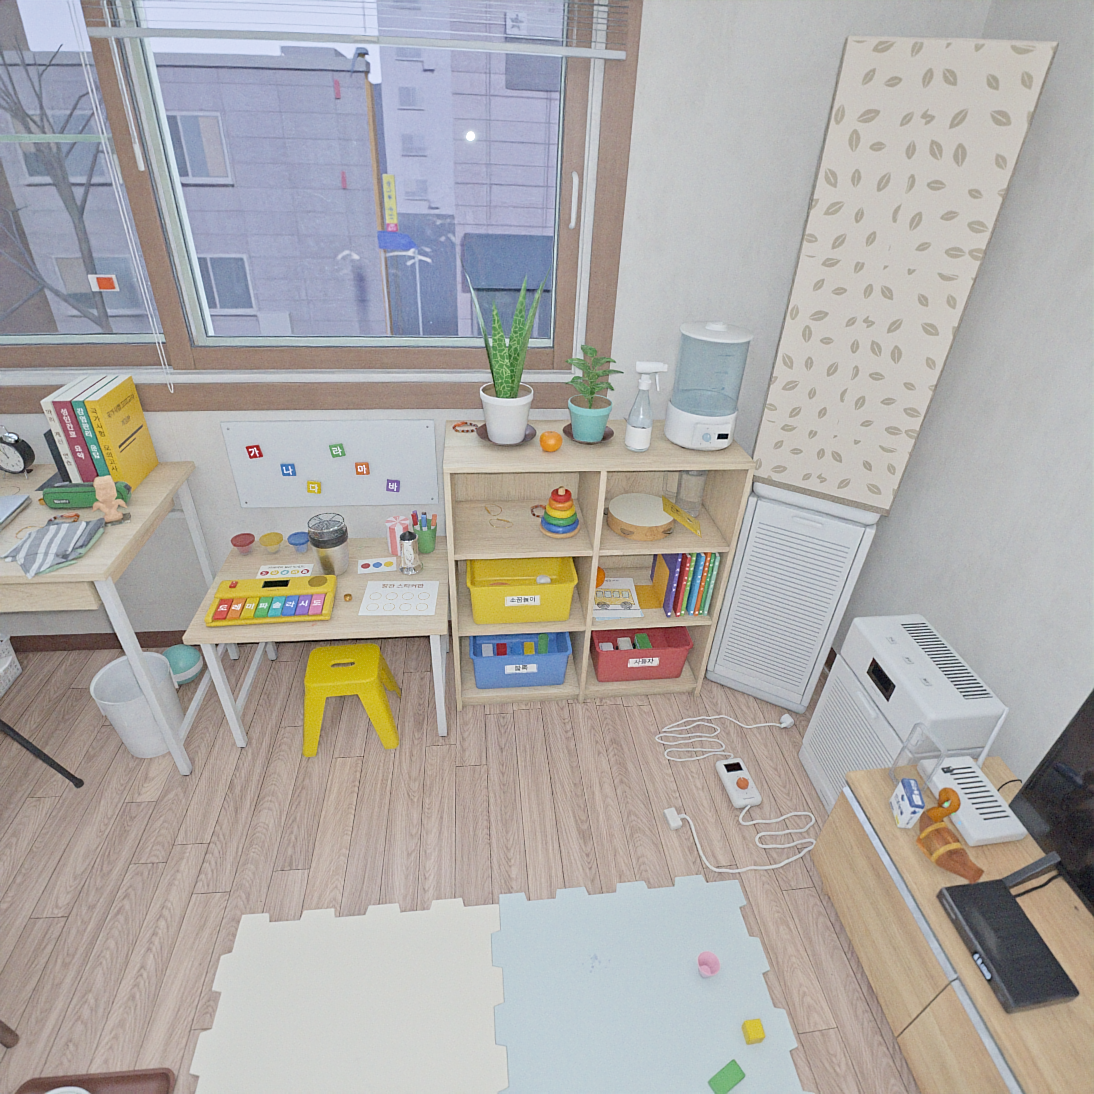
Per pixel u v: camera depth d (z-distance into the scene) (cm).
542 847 160.1
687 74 142.0
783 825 168.1
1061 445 129.2
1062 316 127.5
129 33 121.0
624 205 154.5
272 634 156.2
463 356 174.0
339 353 169.4
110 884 145.4
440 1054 120.6
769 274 169.6
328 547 169.8
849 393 148.3
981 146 115.7
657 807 171.5
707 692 209.0
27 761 172.5
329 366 171.0
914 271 130.6
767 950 140.7
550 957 137.0
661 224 159.5
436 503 195.0
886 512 157.0
